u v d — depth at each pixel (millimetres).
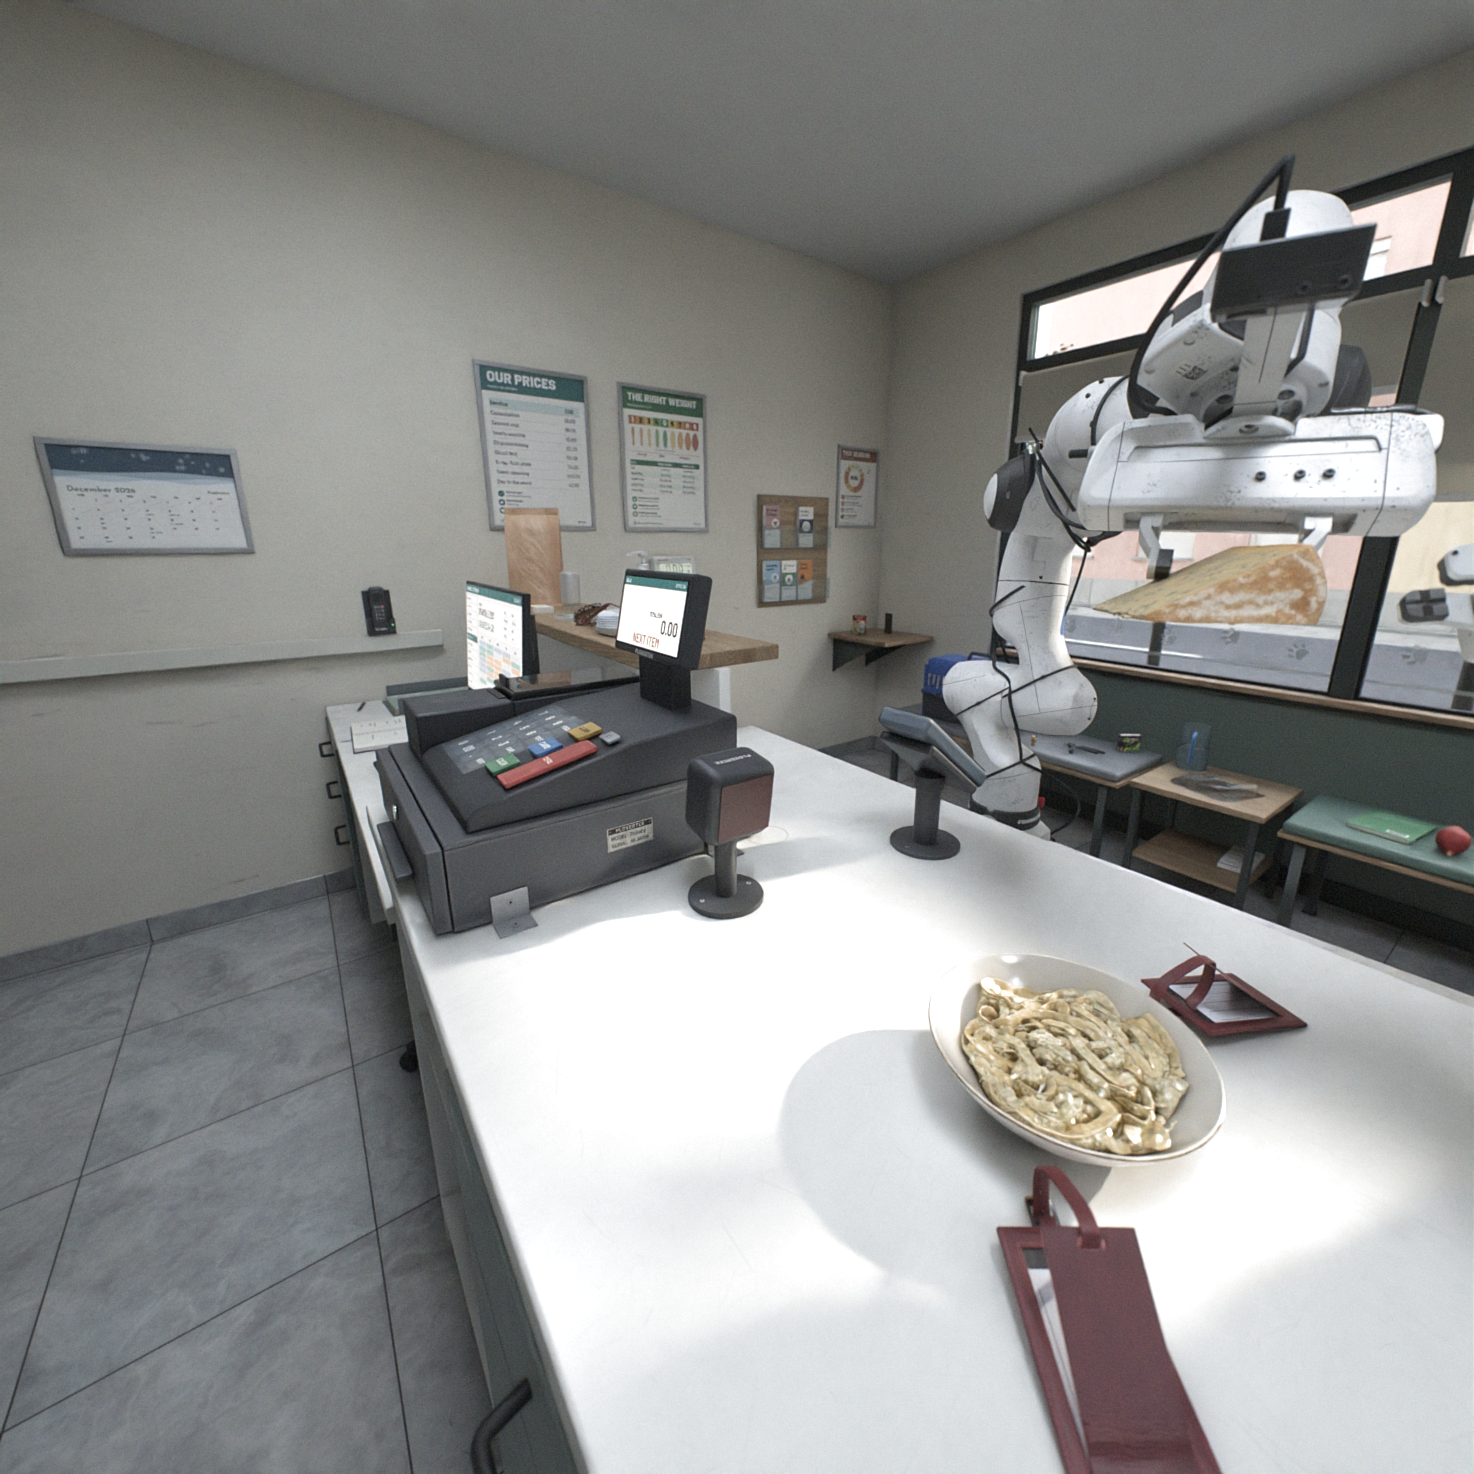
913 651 3780
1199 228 2376
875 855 852
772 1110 471
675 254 2747
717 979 612
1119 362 2618
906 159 2342
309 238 2037
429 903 663
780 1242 383
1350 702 2223
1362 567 2175
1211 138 2217
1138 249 2545
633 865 789
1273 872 2397
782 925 697
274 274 2005
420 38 1779
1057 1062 467
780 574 3408
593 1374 322
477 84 1958
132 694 2008
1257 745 2503
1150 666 2782
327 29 1748
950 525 3443
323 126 2003
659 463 2892
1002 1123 420
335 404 2162
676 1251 378
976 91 1986
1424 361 1990
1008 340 3030
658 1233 388
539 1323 345
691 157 2331
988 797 1108
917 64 1874
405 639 2392
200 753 2137
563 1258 374
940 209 2696
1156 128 2164
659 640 862
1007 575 1046
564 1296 355
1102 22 1721
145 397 1892
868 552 3801
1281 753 2445
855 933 683
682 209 2698
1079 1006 516
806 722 3782
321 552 2222
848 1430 302
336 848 2437
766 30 1749
